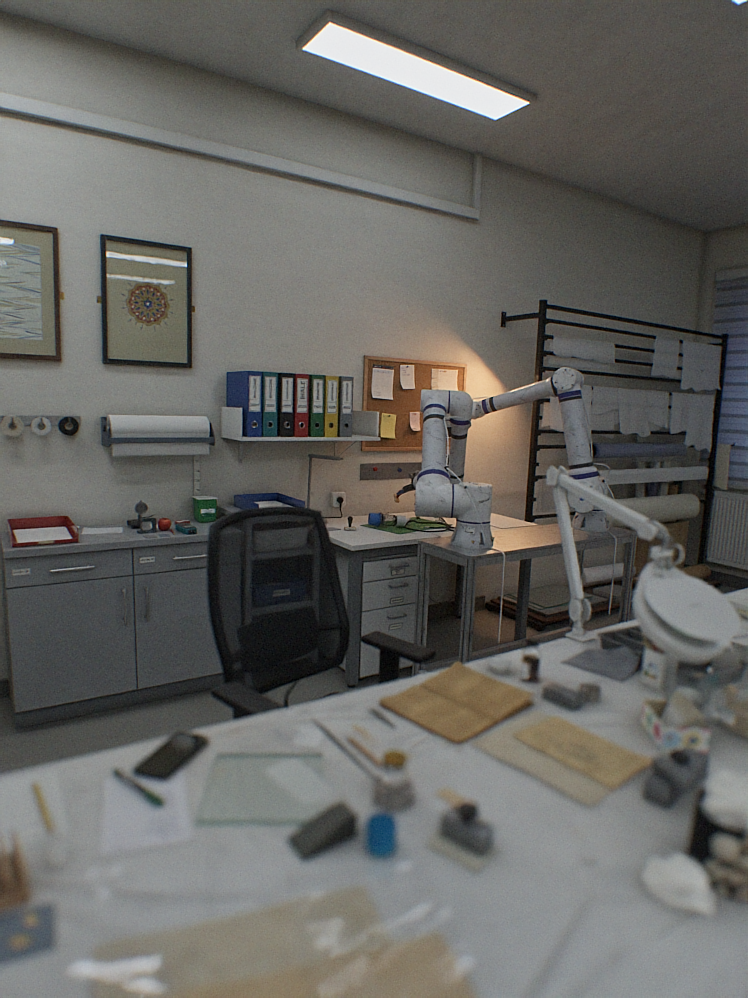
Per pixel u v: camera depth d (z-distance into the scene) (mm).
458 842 963
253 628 1885
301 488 3621
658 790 1081
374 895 864
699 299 5442
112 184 2856
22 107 2585
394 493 3896
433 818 1036
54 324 2809
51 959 735
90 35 2705
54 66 2656
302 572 2033
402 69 2878
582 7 2410
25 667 2597
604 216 4646
